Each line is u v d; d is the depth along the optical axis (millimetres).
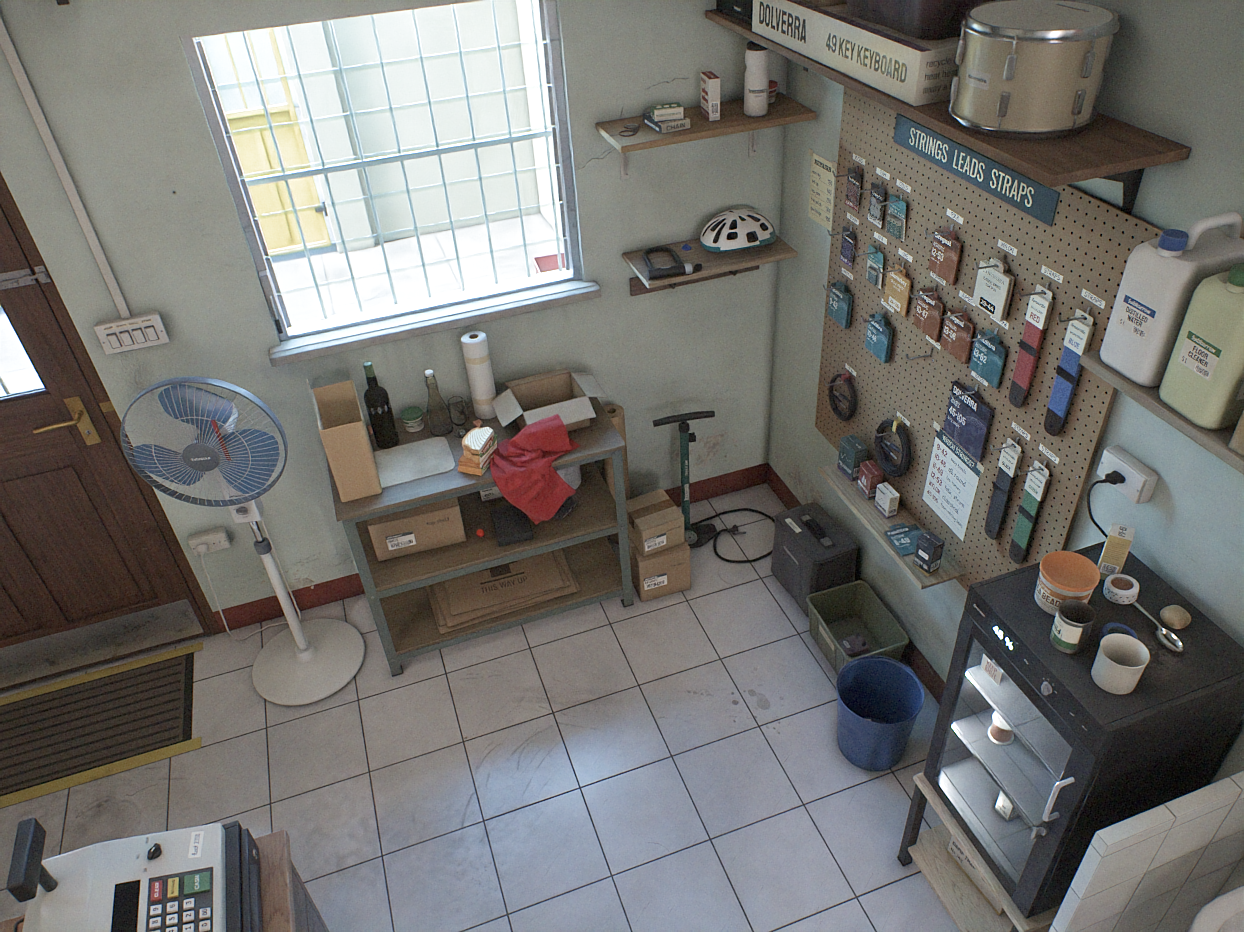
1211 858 1869
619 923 2514
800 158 2997
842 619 3326
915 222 2454
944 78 1898
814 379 3300
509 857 2682
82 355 2700
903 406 2739
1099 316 1926
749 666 3191
